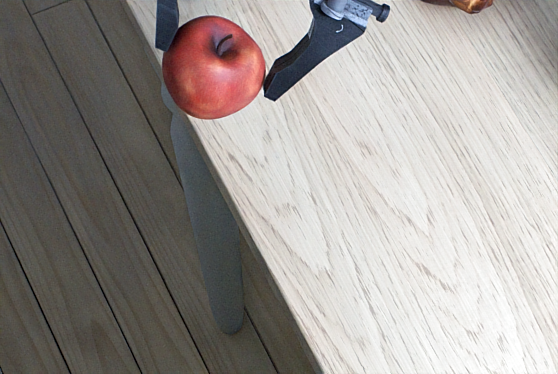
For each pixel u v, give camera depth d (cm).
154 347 190.9
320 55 104.5
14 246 196.5
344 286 112.2
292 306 111.5
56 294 193.7
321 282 112.3
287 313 113.0
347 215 114.7
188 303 193.5
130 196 199.9
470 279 112.6
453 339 110.6
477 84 119.8
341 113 118.5
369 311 111.4
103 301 193.4
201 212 158.7
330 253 113.4
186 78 103.5
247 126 117.9
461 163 116.8
